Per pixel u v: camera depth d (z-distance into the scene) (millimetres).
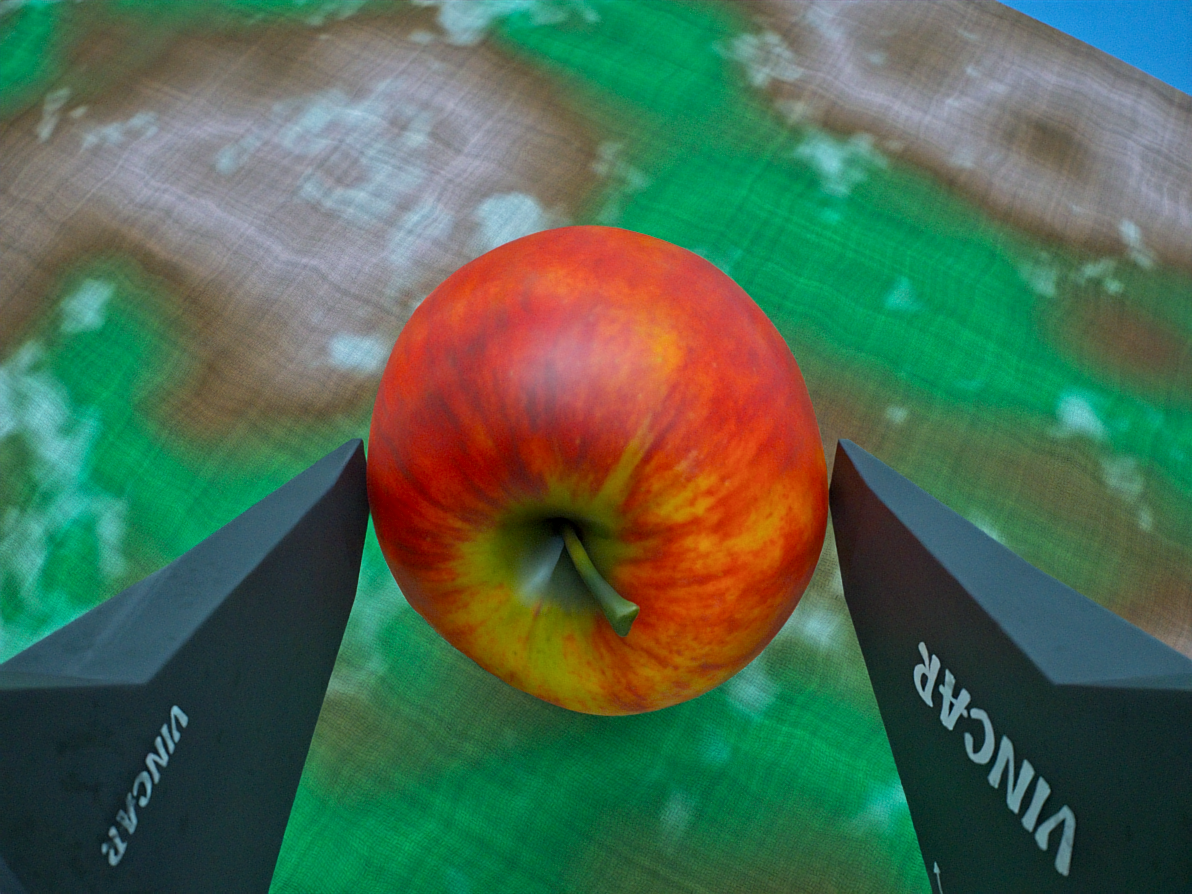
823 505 119
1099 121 310
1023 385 260
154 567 230
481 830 206
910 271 276
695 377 104
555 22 320
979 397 258
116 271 271
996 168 296
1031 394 259
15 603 225
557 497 106
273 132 296
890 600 106
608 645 110
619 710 118
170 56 314
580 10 324
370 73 308
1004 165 297
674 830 207
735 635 110
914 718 101
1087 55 326
